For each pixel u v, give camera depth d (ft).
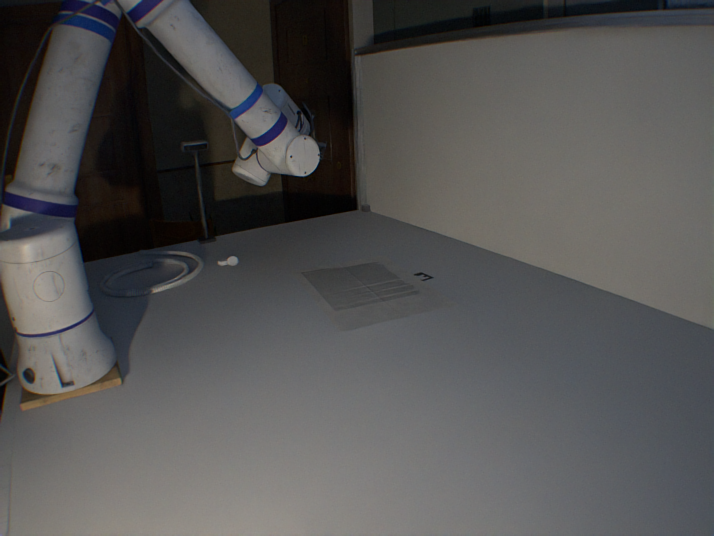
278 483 1.986
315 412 2.475
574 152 3.786
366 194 6.709
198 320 3.565
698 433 2.058
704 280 3.035
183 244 5.513
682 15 2.658
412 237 5.437
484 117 4.554
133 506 1.818
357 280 4.242
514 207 4.489
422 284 4.101
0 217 2.775
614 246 3.650
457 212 5.197
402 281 4.182
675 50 2.838
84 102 2.863
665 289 3.324
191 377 2.810
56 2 7.838
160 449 2.182
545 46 3.760
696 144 2.890
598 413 2.319
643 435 2.112
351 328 3.376
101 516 1.745
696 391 2.386
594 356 2.854
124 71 9.417
